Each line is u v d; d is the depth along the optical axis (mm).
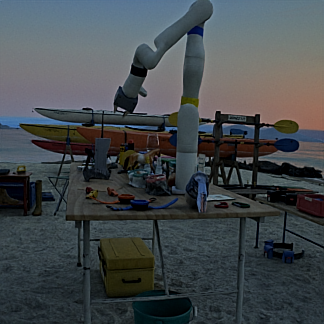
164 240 3577
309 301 2238
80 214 1061
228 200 1403
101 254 2486
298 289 2436
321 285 2495
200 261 3005
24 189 4201
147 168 1870
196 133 1490
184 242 3535
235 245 3483
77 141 6959
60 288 2329
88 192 1418
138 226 4075
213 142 5045
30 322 1853
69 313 2002
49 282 2408
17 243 3190
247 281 2591
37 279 2439
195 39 1497
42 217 4234
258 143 5225
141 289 2306
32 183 5001
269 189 3362
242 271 1365
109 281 2242
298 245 3507
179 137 1497
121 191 1512
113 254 2320
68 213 1063
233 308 2160
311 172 14825
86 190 1402
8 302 2051
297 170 15389
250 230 4071
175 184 1541
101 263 2562
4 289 2222
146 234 3764
